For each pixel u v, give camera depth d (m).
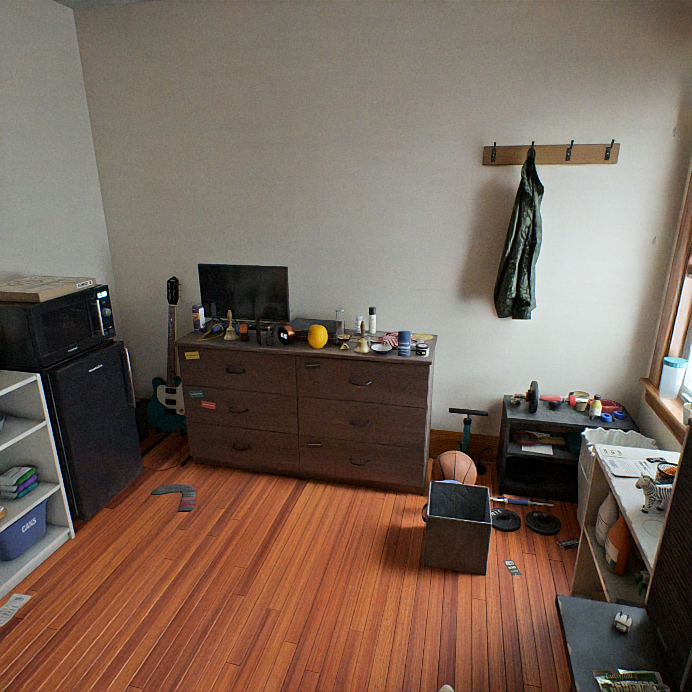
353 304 2.897
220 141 2.783
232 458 2.872
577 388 2.741
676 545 0.922
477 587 2.085
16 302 2.166
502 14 2.286
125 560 2.244
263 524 2.475
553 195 2.470
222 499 2.672
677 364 2.255
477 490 2.322
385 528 2.443
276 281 2.765
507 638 1.853
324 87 2.566
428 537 2.148
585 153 2.364
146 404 3.471
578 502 2.478
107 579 2.137
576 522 2.483
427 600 2.022
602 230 2.467
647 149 2.316
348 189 2.698
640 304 2.531
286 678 1.707
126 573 2.169
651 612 1.009
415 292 2.788
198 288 3.107
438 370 2.900
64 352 2.291
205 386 2.772
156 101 2.798
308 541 2.357
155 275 3.151
